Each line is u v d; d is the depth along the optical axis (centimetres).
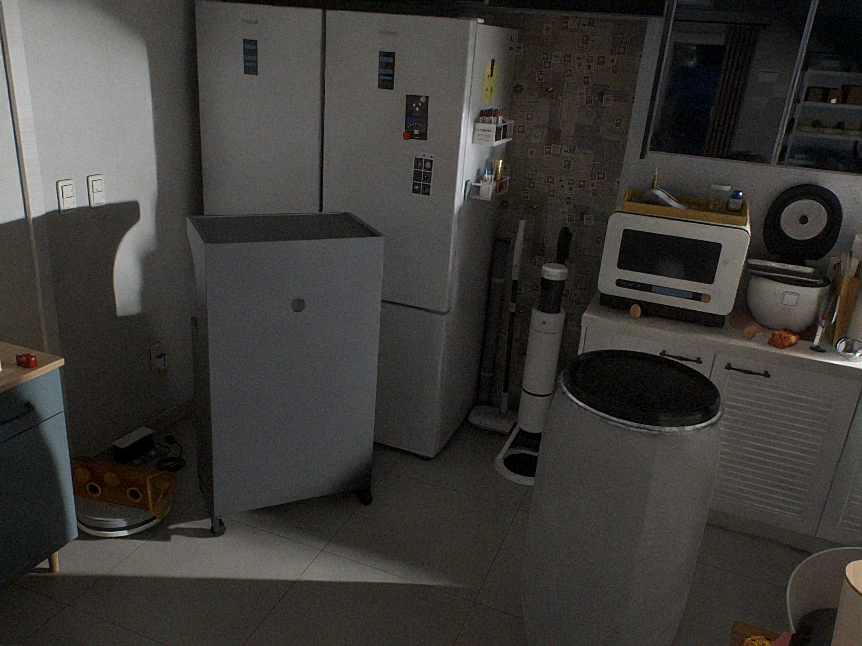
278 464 270.4
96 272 288.5
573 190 336.4
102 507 273.0
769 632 148.1
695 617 254.9
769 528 297.2
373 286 260.3
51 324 270.4
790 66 261.0
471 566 270.4
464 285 321.3
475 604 252.4
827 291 279.4
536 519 216.1
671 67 275.0
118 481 268.4
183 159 322.5
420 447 329.9
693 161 313.6
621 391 198.8
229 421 255.6
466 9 329.5
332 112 294.6
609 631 206.2
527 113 333.4
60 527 242.5
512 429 349.4
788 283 278.9
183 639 229.5
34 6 241.9
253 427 260.4
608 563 198.8
